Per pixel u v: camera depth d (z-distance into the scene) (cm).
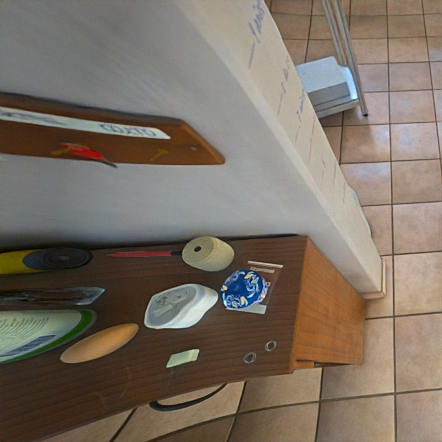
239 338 64.6
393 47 242.3
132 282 70.3
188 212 64.5
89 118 42.0
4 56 38.9
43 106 41.8
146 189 56.9
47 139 45.6
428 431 123.4
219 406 127.6
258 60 41.3
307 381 131.1
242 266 72.0
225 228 72.1
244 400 128.1
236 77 37.6
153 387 61.3
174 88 39.1
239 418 125.6
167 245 74.4
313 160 59.8
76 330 65.4
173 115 42.5
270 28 46.1
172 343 64.4
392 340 139.3
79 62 38.0
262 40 43.2
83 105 42.4
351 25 254.9
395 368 134.1
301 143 54.1
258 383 130.7
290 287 69.8
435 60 235.6
